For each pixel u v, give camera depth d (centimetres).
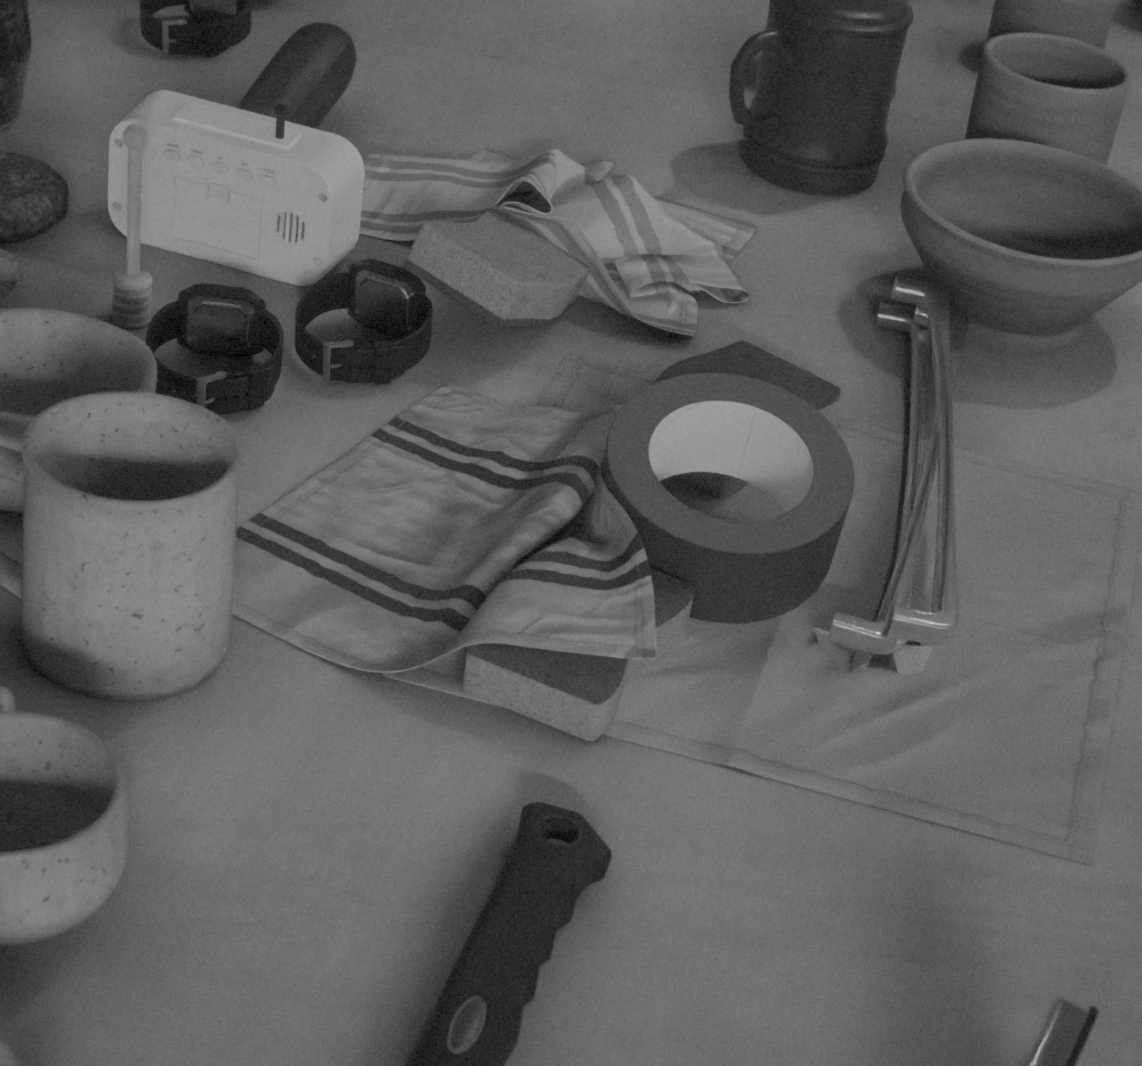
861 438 129.2
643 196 139.5
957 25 180.0
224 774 100.8
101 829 88.4
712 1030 92.2
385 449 122.5
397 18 168.0
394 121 154.4
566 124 157.2
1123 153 164.6
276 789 100.4
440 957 93.6
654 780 104.0
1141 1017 95.7
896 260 147.2
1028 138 152.2
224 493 101.0
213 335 127.0
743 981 94.6
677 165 154.3
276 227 133.9
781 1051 91.8
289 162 131.6
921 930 98.3
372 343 126.4
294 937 93.5
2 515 113.9
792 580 112.9
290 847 97.7
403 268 130.3
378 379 127.1
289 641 108.5
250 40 161.9
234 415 123.6
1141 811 106.4
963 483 126.8
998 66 151.8
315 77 148.3
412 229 141.6
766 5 178.5
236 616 109.8
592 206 140.0
